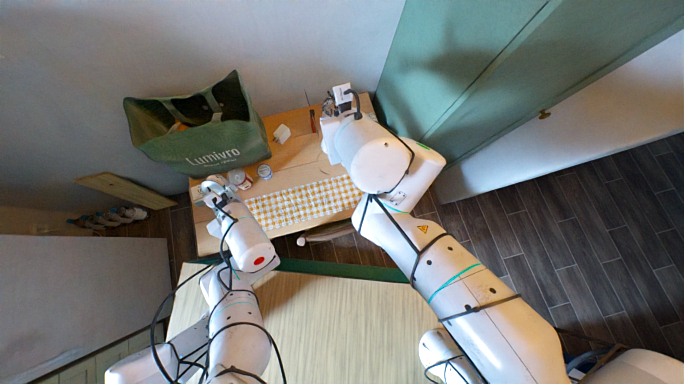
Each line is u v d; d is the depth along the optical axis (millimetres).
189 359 597
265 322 868
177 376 539
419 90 767
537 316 266
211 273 607
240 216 610
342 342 849
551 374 233
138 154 1151
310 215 988
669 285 1603
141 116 798
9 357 766
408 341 847
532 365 236
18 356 787
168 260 1637
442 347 759
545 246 1675
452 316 294
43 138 883
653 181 1776
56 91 713
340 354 840
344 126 418
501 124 889
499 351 252
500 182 1139
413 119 854
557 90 700
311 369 830
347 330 858
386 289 889
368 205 443
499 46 455
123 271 1264
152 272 1464
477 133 923
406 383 816
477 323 272
